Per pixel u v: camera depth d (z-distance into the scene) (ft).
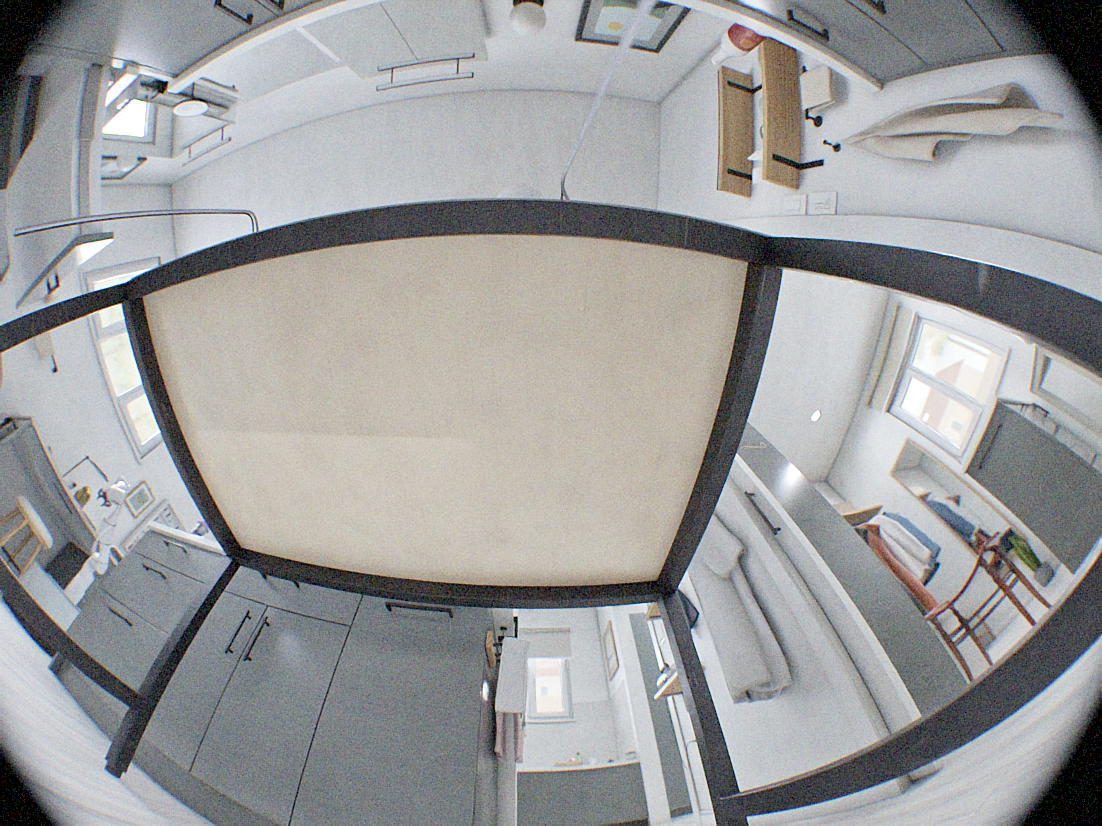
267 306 1.439
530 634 10.998
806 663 2.136
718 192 3.878
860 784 0.354
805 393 8.426
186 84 0.917
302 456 1.886
